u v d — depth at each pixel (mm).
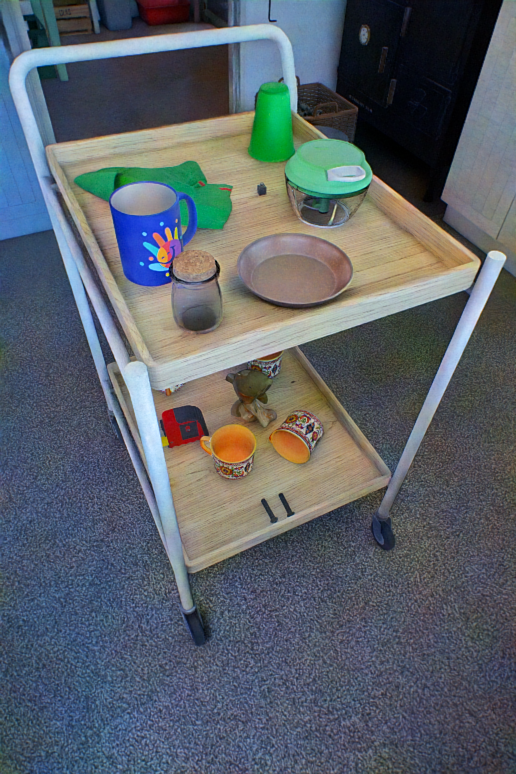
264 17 2273
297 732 985
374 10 2142
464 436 1454
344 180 668
